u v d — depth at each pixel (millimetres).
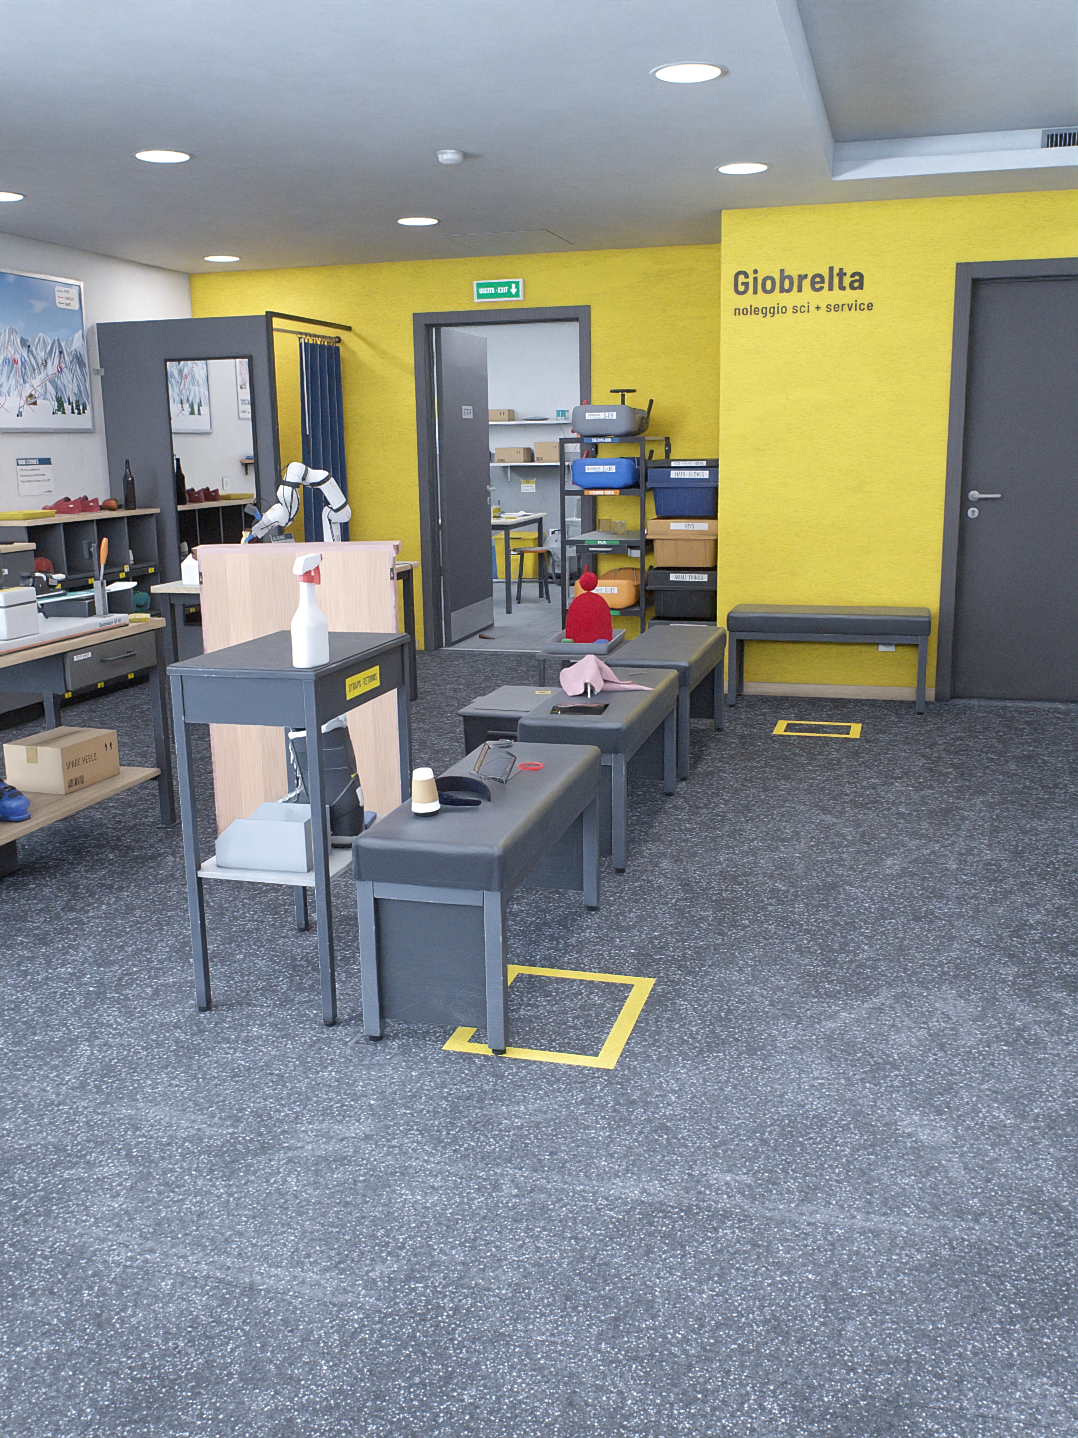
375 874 2864
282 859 3053
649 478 7174
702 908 3788
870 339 6407
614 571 7993
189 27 3509
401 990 2940
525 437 12886
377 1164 2465
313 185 5687
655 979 3293
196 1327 2012
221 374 7369
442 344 8324
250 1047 2954
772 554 6762
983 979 3259
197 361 7392
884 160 5674
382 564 4094
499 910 2815
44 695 4713
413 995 2935
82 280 7418
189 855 3060
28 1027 3072
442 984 2909
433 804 3000
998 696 6705
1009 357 6348
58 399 7240
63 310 7245
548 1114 2639
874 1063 2831
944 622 6586
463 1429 1794
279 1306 2059
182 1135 2579
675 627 5982
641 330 7792
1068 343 6263
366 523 8537
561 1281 2111
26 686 4107
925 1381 1870
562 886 3804
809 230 6376
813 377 6519
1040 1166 2418
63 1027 3070
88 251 7451
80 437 7468
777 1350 1941
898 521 6556
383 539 8529
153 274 8105
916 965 3353
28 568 6384
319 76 4004
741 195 6083
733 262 6505
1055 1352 1924
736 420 6666
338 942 3573
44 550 6798
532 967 3380
